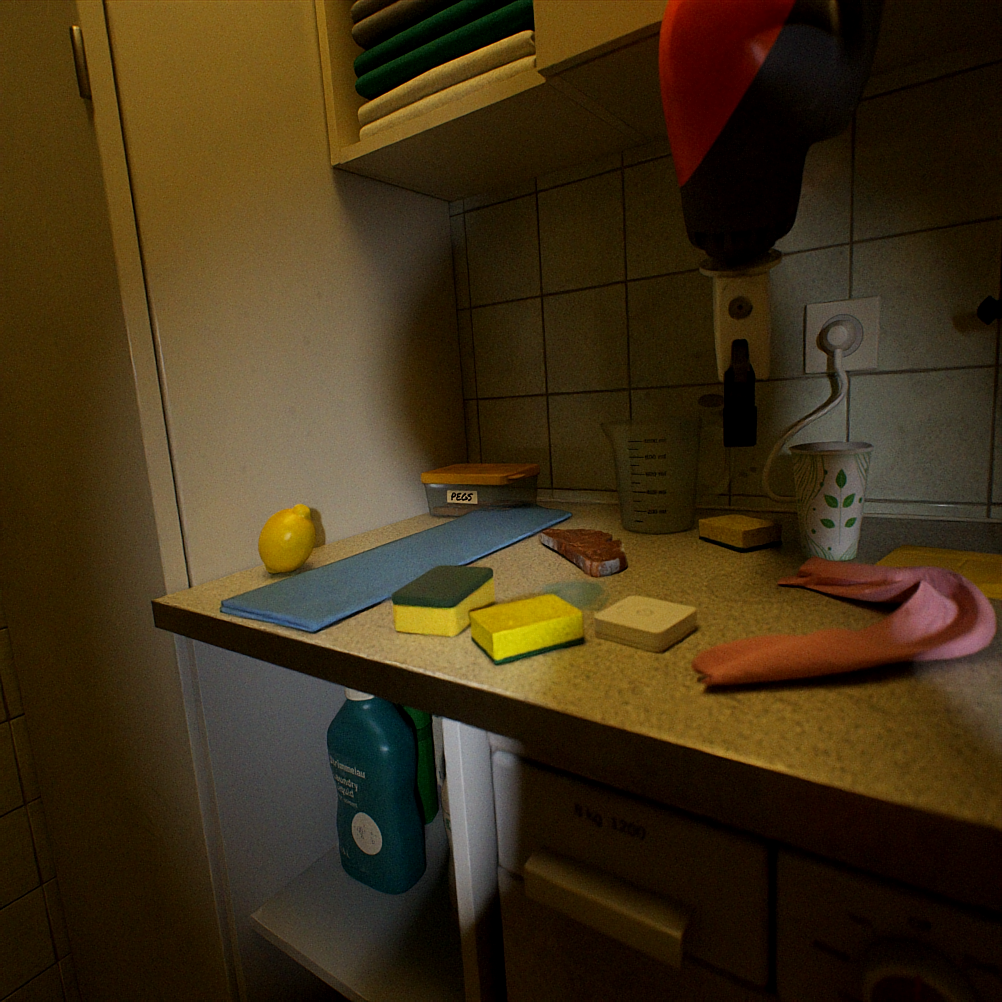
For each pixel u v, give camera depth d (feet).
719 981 1.394
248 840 2.687
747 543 2.355
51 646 3.273
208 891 2.677
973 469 2.509
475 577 1.945
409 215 3.456
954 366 2.491
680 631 1.642
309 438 2.961
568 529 2.729
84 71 2.136
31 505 3.107
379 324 3.302
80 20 2.133
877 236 2.564
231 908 2.644
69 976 3.995
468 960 1.822
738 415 2.085
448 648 1.710
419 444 3.589
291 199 2.833
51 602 3.170
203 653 2.490
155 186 2.346
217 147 2.539
